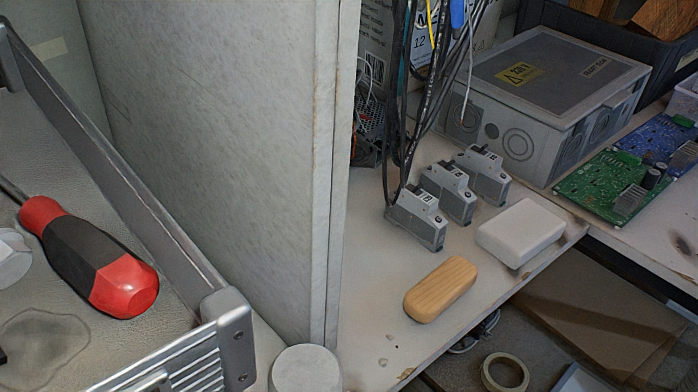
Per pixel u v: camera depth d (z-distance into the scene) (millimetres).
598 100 768
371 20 879
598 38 916
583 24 924
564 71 826
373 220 714
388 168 797
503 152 798
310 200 412
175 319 298
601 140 857
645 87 898
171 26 466
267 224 485
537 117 735
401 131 385
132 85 592
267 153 432
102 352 281
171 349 225
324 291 490
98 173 361
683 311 1651
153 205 288
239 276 589
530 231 673
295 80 363
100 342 286
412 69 378
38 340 285
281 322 553
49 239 309
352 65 365
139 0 492
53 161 391
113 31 568
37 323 292
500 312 1344
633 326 1305
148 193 291
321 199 416
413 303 574
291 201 435
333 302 514
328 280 487
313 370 496
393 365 558
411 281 641
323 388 484
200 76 464
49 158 393
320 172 399
